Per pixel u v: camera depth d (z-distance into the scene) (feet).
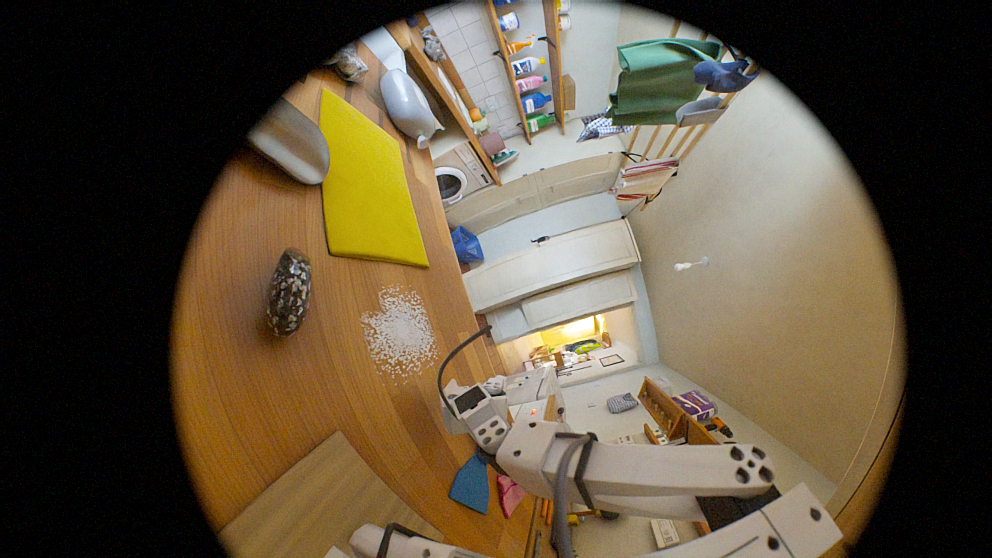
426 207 0.901
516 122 3.659
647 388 5.669
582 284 7.231
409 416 0.583
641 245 6.245
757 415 2.685
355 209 0.429
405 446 0.525
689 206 3.029
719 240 2.675
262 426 0.166
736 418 3.197
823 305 1.060
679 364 6.204
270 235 0.184
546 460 0.290
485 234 7.697
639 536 1.685
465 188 4.554
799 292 1.393
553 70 1.912
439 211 1.048
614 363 9.840
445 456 0.685
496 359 8.678
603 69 1.935
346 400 0.379
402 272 0.683
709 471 0.167
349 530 0.239
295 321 0.213
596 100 3.028
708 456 0.182
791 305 1.591
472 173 4.007
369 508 0.312
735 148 1.262
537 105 2.873
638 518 1.930
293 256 0.188
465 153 3.198
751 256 2.078
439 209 1.051
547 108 3.277
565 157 4.275
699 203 2.700
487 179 4.461
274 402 0.201
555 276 6.355
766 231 1.582
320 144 0.200
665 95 0.981
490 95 2.507
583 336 22.407
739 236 2.152
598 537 1.874
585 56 1.589
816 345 1.275
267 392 0.190
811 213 0.790
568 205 6.876
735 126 1.004
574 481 0.244
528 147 4.292
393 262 0.635
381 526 0.315
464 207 5.402
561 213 7.022
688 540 1.356
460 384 0.942
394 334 0.600
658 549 1.399
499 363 8.888
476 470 0.823
